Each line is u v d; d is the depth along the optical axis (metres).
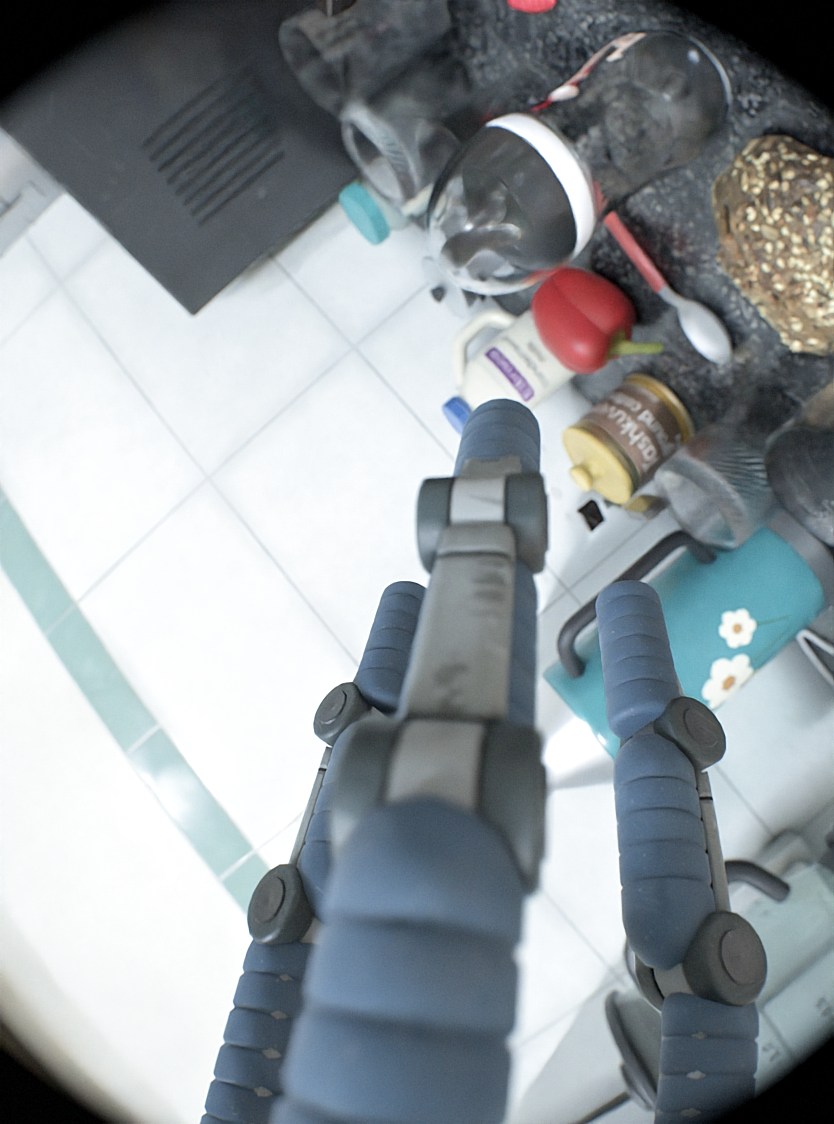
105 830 0.684
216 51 0.376
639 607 0.126
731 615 0.423
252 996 0.085
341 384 0.673
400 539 0.655
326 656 0.658
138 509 0.696
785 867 0.557
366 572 0.658
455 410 0.526
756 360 0.345
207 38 0.360
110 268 0.722
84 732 0.694
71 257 0.731
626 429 0.463
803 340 0.265
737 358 0.361
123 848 0.680
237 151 0.475
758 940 0.079
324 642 0.659
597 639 0.471
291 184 0.554
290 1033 0.082
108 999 0.673
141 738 0.680
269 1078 0.076
